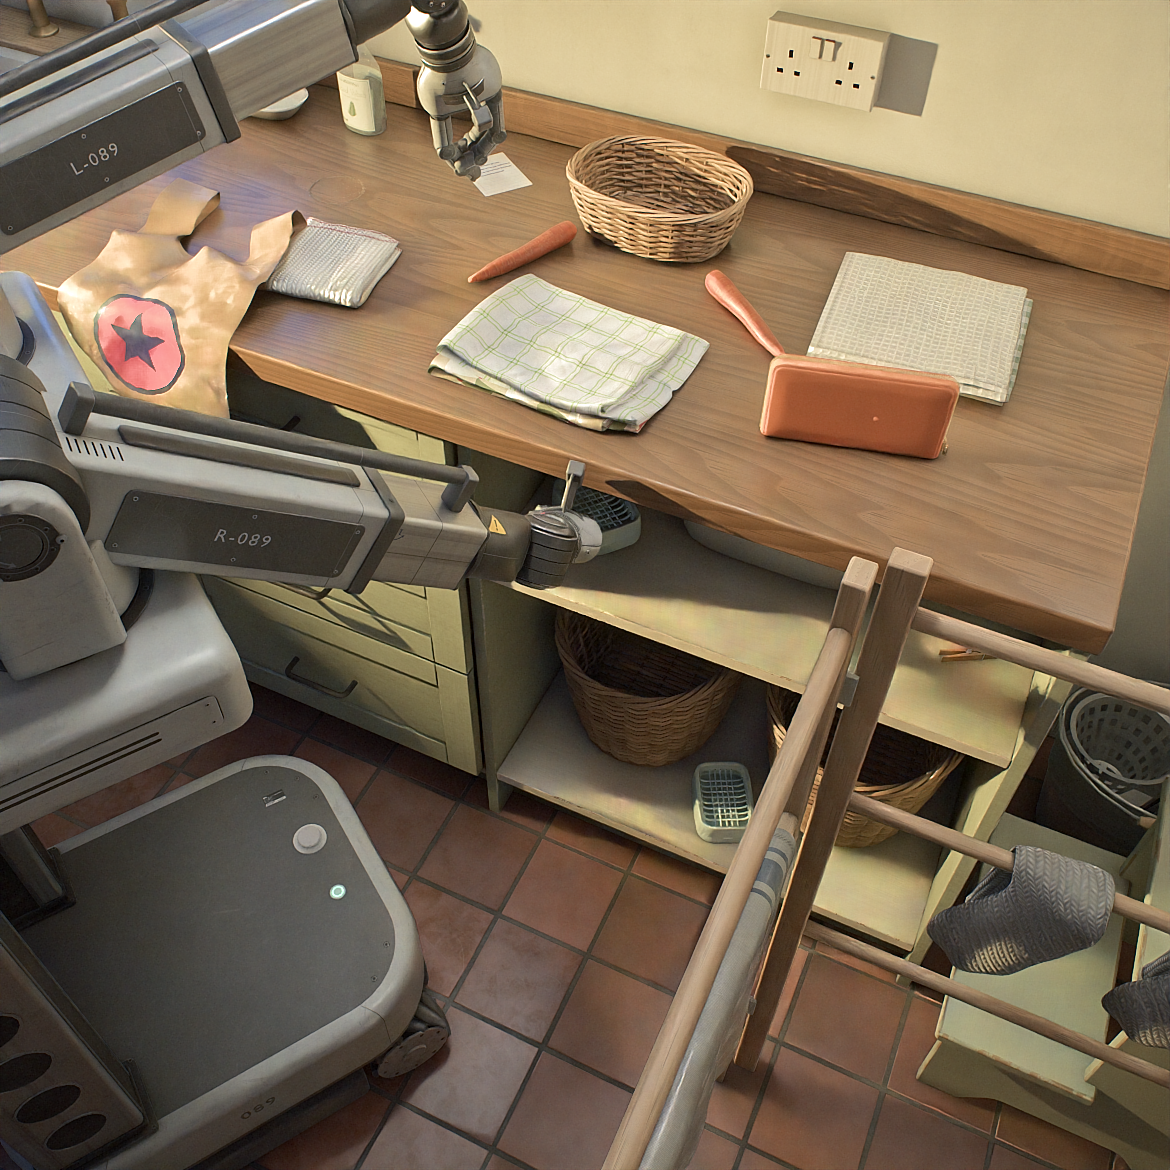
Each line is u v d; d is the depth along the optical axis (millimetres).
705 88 1563
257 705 2152
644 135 1552
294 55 1044
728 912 765
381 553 950
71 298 1433
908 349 1340
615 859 1948
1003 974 1192
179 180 1557
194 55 982
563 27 1591
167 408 809
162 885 1623
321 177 1627
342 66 1079
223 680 839
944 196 1503
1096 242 1459
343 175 1631
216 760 2071
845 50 1416
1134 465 1243
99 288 1430
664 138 1547
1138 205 1425
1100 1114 1545
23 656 784
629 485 1236
